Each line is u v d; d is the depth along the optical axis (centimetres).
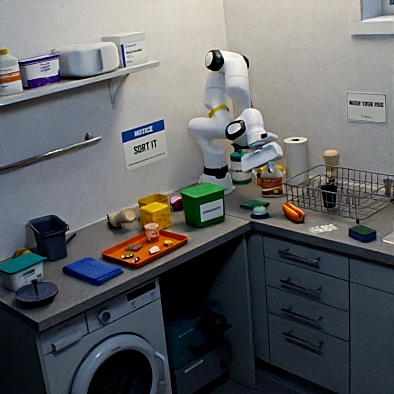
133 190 331.2
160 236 289.6
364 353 267.8
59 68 283.2
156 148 335.5
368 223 269.9
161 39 325.9
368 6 287.6
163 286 344.5
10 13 274.2
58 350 247.5
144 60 298.8
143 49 297.4
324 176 329.4
